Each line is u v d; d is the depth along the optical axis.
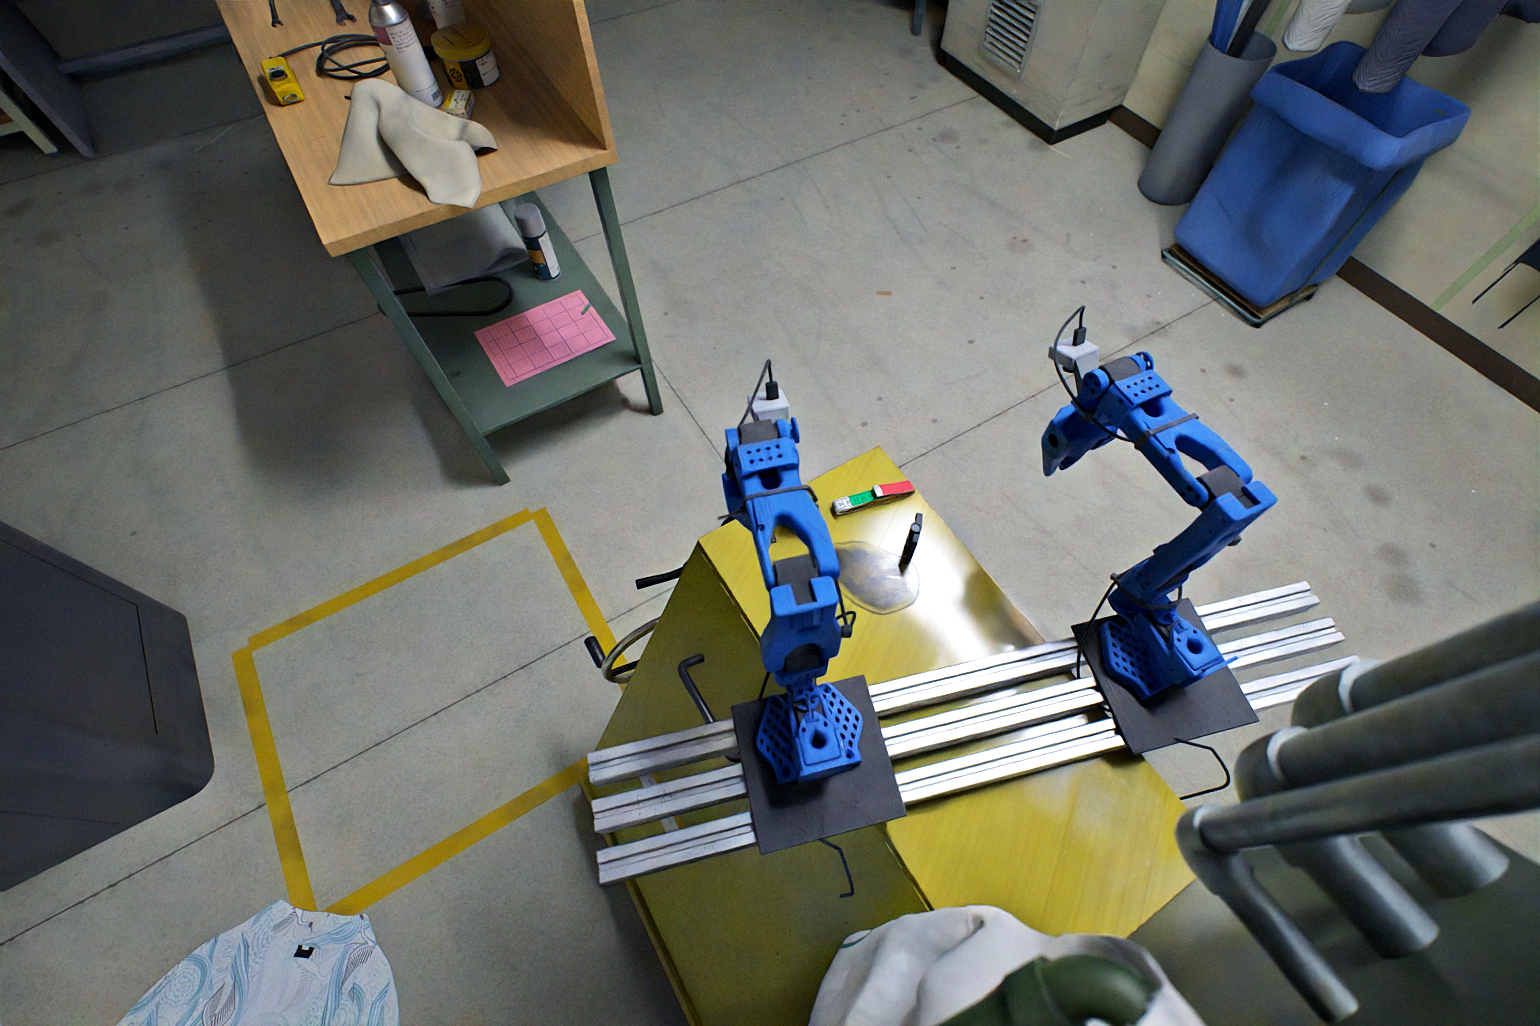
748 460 0.573
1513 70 1.714
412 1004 1.248
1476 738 0.276
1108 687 0.737
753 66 2.852
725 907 0.992
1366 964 0.381
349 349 2.038
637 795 0.682
